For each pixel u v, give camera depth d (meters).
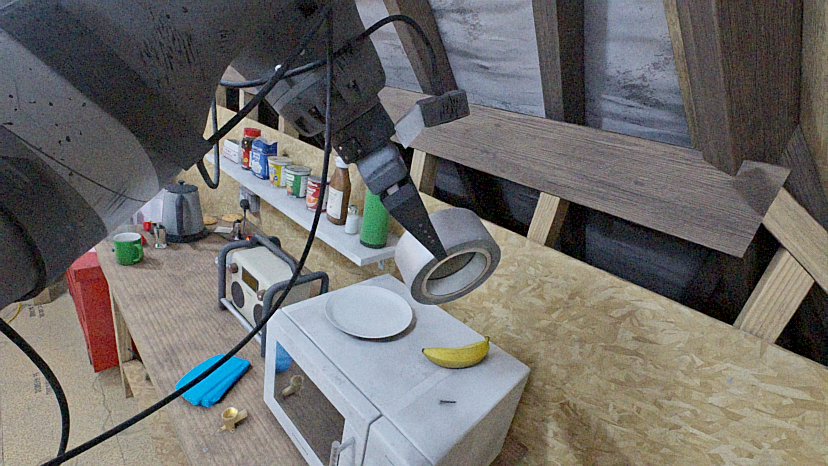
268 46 0.256
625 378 0.721
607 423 0.758
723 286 1.066
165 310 1.101
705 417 0.639
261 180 1.376
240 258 1.066
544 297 0.813
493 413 0.660
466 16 0.871
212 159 1.529
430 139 0.986
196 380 0.240
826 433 0.539
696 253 1.054
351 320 0.785
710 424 0.636
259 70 0.270
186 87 0.180
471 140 0.898
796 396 0.556
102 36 0.150
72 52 0.139
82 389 1.710
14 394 1.627
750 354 0.585
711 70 0.475
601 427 0.767
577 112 0.852
